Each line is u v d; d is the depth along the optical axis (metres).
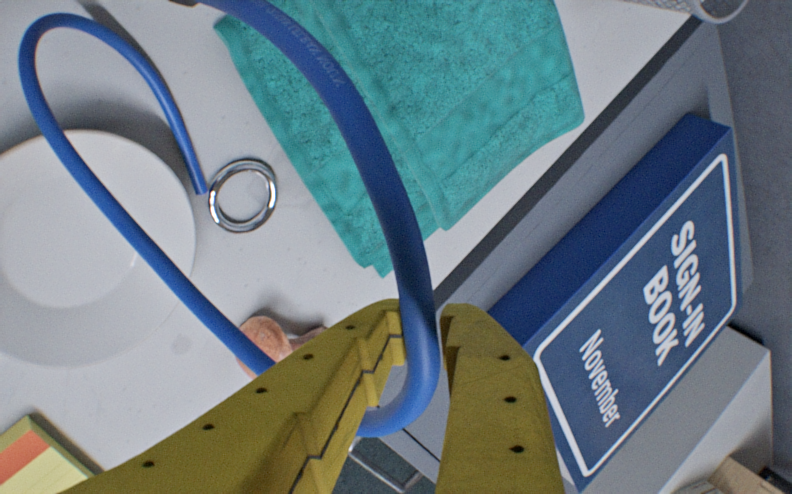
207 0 0.138
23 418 0.305
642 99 0.554
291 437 0.088
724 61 0.634
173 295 0.305
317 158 0.337
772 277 0.866
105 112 0.273
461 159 0.383
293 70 0.309
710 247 0.634
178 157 0.302
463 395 0.090
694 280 0.641
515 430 0.082
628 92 0.554
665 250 0.580
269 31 0.117
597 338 0.571
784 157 0.671
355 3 0.303
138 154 0.268
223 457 0.082
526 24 0.368
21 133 0.255
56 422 0.318
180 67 0.285
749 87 0.634
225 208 0.328
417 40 0.332
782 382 1.073
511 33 0.366
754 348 0.996
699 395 0.997
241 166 0.317
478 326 0.106
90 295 0.295
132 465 0.080
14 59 0.242
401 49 0.329
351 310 0.405
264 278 0.359
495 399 0.089
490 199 0.436
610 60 0.448
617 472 0.989
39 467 0.308
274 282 0.364
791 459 1.292
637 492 0.957
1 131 0.250
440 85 0.353
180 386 0.355
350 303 0.403
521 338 0.515
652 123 0.577
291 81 0.310
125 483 0.076
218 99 0.302
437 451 0.590
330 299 0.392
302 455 0.092
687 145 0.575
